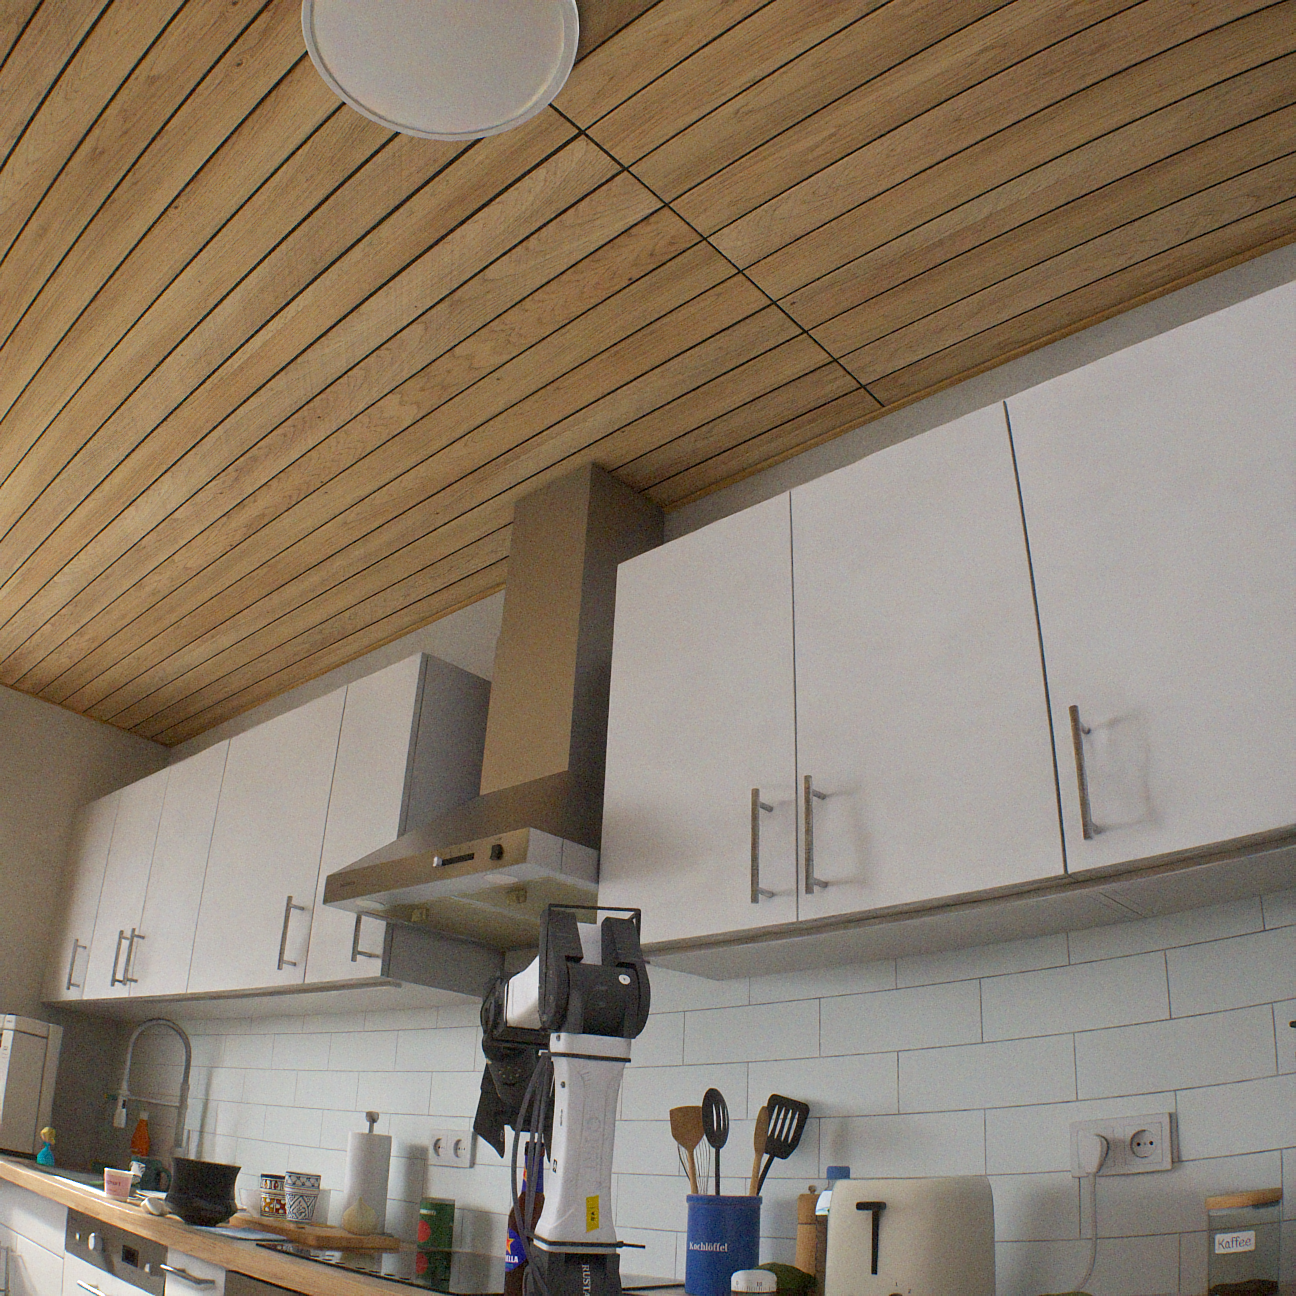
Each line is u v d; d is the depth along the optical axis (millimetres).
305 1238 1913
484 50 1436
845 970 1799
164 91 1526
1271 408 1278
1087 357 1905
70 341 2059
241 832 2760
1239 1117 1278
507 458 2405
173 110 1562
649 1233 1855
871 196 1703
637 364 2110
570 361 2110
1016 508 1510
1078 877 1283
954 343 2006
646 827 1783
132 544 2784
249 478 2499
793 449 2321
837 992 1793
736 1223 1606
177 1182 1965
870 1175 1621
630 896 1751
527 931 2182
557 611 2279
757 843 1565
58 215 1749
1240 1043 1318
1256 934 1359
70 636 3309
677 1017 2002
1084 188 1640
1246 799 1147
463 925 2165
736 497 2423
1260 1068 1285
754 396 2180
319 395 2223
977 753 1418
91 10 1372
